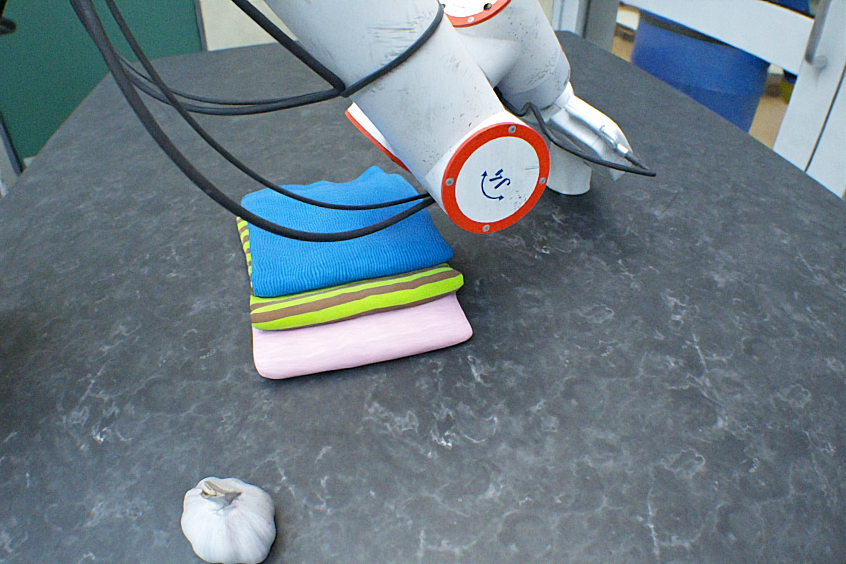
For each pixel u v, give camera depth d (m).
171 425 0.356
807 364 0.408
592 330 0.443
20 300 0.455
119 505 0.302
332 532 0.301
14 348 0.404
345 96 0.272
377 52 0.253
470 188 0.321
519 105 0.469
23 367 0.388
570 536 0.300
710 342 0.431
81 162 0.700
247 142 0.733
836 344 0.427
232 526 0.260
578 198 0.618
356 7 0.233
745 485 0.320
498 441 0.356
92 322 0.435
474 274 0.500
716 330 0.443
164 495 0.311
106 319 0.439
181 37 1.831
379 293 0.411
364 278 0.435
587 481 0.330
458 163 0.306
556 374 0.404
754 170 0.714
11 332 0.420
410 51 0.256
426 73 0.269
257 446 0.347
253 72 1.011
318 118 0.801
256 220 0.231
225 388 0.385
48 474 0.313
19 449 0.325
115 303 0.457
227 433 0.354
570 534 0.301
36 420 0.347
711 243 0.553
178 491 0.315
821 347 0.424
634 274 0.505
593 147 0.468
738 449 0.344
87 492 0.306
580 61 1.114
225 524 0.259
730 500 0.312
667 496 0.318
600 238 0.553
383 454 0.346
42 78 1.732
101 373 0.389
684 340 0.433
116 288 0.474
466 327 0.416
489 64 0.390
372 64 0.258
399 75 0.265
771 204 0.634
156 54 1.840
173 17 1.772
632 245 0.544
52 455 0.325
